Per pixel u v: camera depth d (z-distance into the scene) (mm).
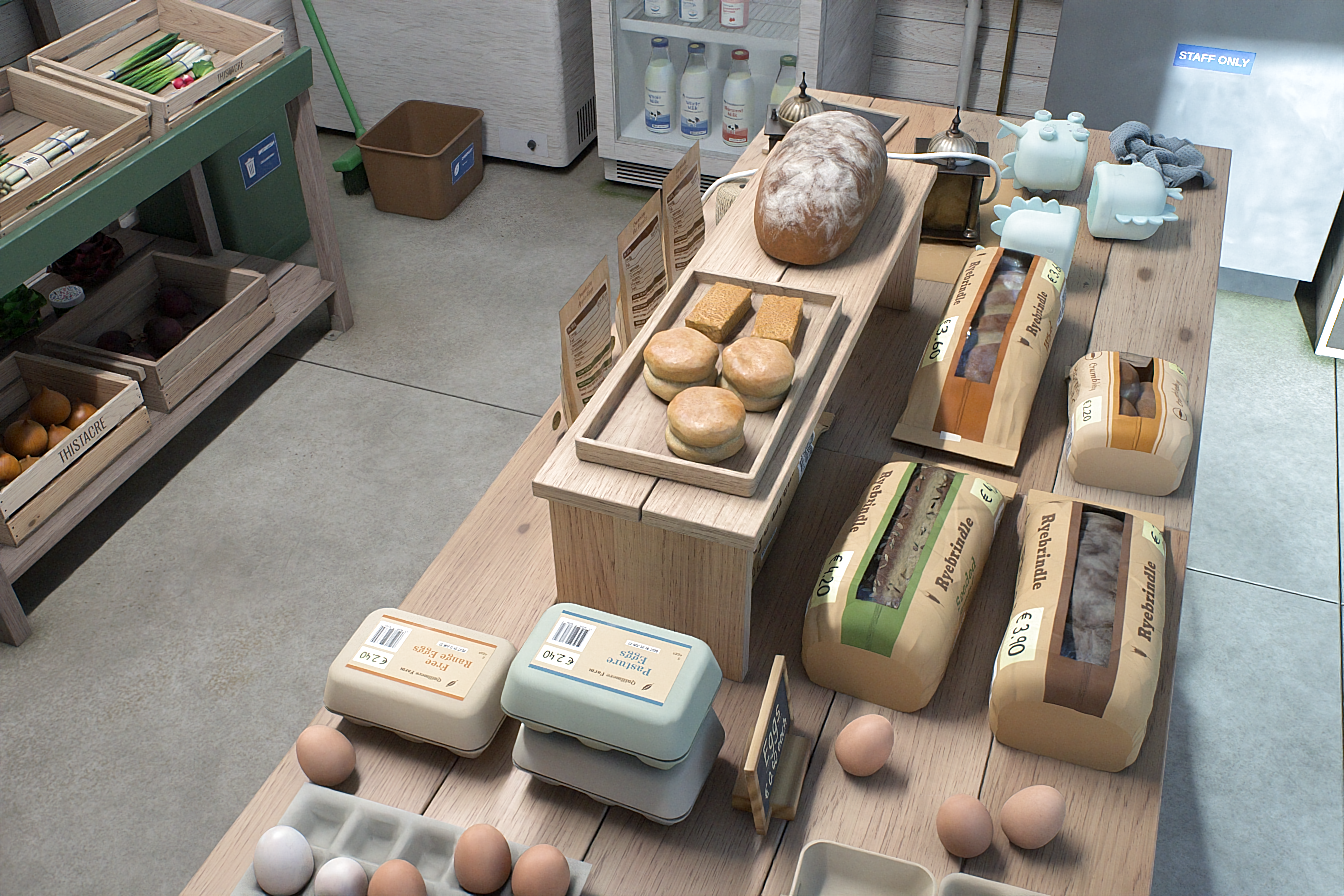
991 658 1173
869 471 1381
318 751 1040
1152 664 1049
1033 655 1051
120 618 2349
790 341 1196
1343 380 2882
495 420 2799
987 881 958
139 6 2594
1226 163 1933
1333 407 2805
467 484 2633
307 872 969
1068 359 1540
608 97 3409
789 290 1275
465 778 1076
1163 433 1307
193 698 2200
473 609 1228
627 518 1065
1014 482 1365
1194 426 1437
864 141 1387
